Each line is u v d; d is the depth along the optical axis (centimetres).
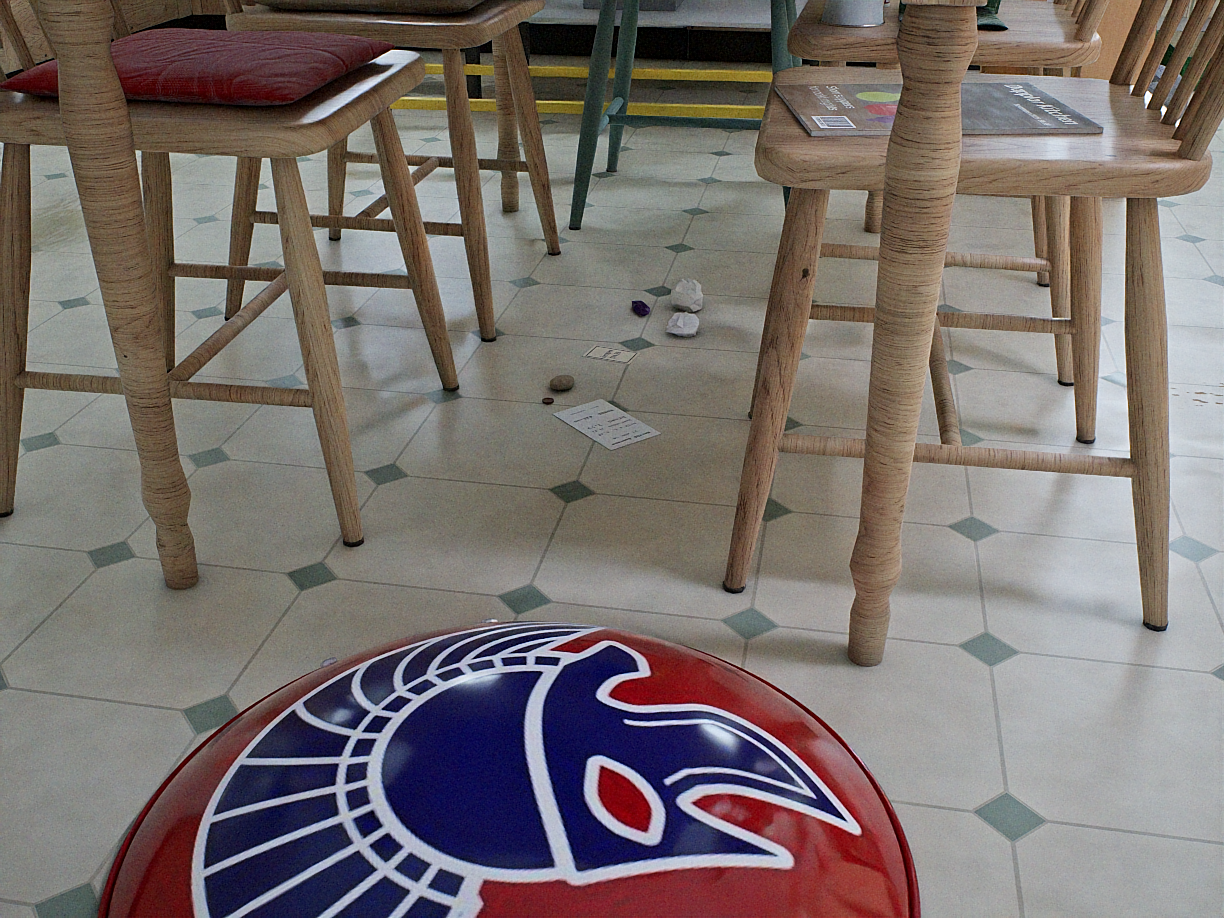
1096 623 125.5
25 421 165.6
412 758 92.1
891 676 118.0
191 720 112.3
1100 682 117.2
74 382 136.7
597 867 83.7
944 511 145.0
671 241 232.1
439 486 150.2
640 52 390.9
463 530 141.2
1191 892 94.8
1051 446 159.4
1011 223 241.8
